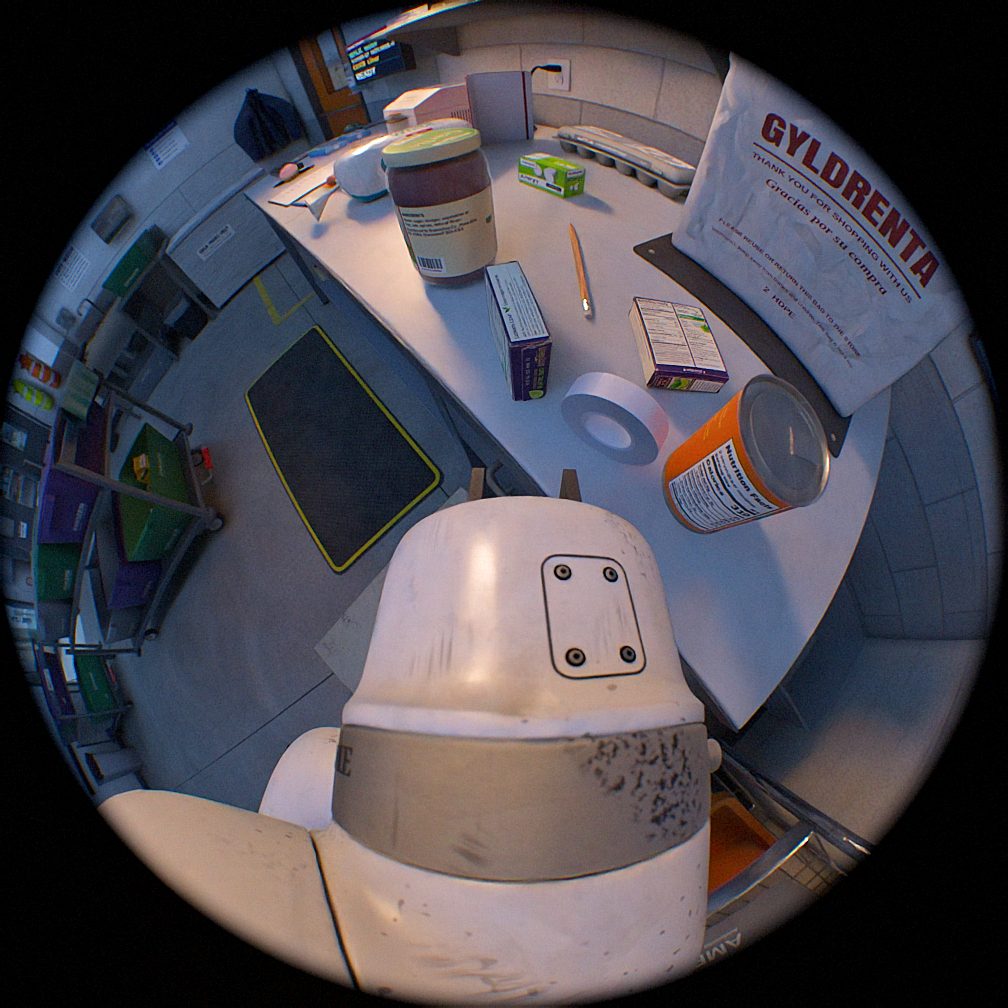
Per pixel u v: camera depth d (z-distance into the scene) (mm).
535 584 61
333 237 339
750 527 227
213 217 899
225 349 1476
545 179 309
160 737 957
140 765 799
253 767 960
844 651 601
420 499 1179
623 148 290
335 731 148
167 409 1447
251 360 1415
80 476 352
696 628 215
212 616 1135
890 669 371
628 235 302
